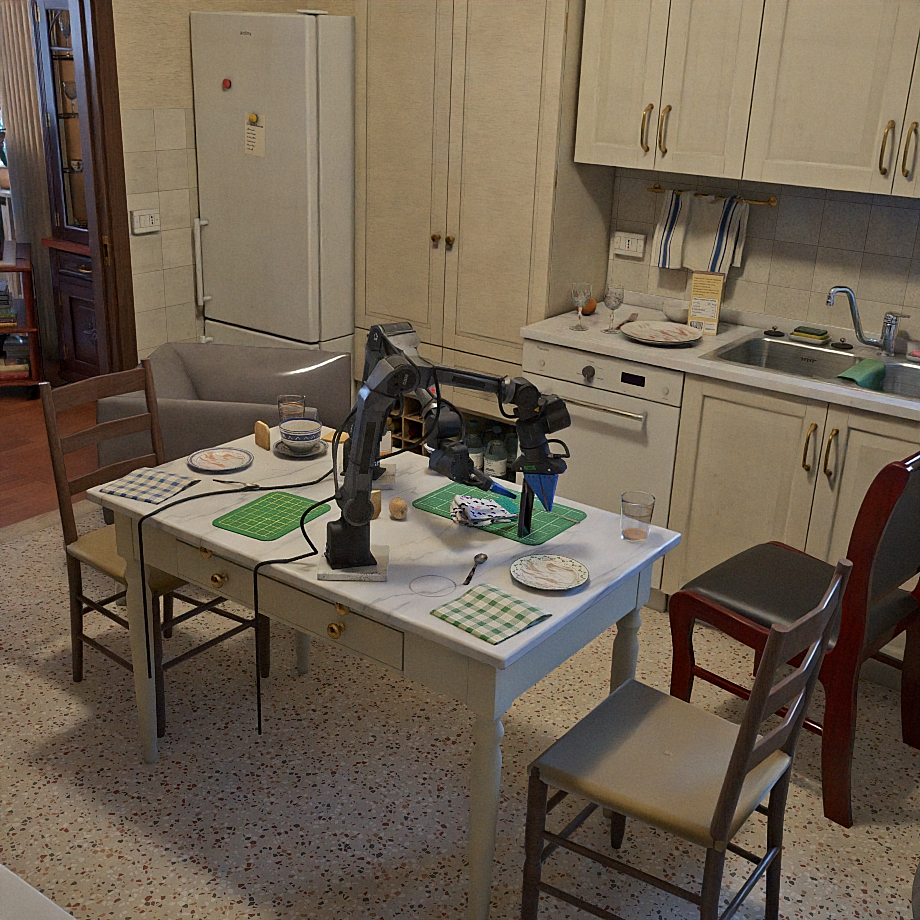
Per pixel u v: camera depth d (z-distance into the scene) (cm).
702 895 211.2
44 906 128.6
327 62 399.9
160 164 428.5
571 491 384.1
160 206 433.1
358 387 454.1
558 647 227.7
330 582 225.5
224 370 398.0
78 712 314.0
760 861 234.7
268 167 416.5
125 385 319.5
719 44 338.5
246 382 397.1
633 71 357.0
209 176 436.4
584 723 237.4
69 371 568.5
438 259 410.0
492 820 223.1
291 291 426.8
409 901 250.6
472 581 228.3
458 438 442.2
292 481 275.0
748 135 340.5
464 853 265.8
